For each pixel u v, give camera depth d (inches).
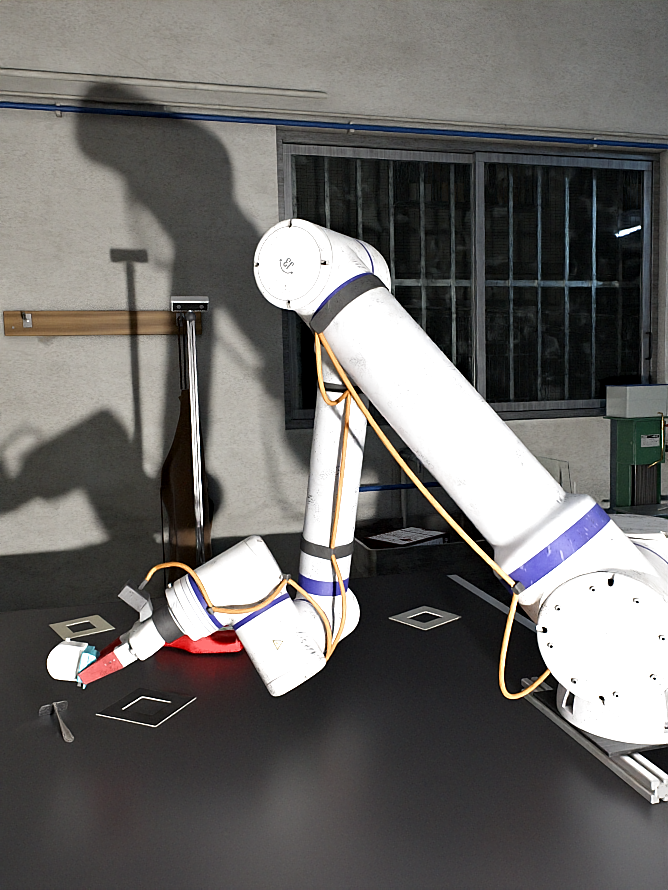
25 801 37.61
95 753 42.31
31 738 44.30
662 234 132.66
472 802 36.52
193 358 69.92
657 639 31.56
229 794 37.77
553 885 30.47
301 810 36.21
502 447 35.70
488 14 119.91
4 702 49.44
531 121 123.31
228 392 114.15
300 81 113.13
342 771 39.70
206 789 38.29
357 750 41.89
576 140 123.74
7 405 106.27
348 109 115.36
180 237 110.49
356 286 38.06
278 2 111.36
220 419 114.17
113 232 108.04
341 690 49.98
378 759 40.85
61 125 105.12
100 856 33.08
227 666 54.68
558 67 123.76
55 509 109.08
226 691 50.29
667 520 42.33
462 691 49.34
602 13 125.01
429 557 101.44
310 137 116.16
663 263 132.76
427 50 117.81
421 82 117.98
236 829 34.81
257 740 43.35
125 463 111.09
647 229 133.14
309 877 31.33
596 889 30.17
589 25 124.58
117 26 105.94
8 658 57.41
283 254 38.47
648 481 122.21
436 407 36.26
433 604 68.23
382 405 37.95
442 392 36.42
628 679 32.25
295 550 118.91
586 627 32.86
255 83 111.46
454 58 119.05
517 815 35.35
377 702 48.00
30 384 106.83
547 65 123.23
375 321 37.54
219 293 112.60
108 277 108.36
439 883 30.76
